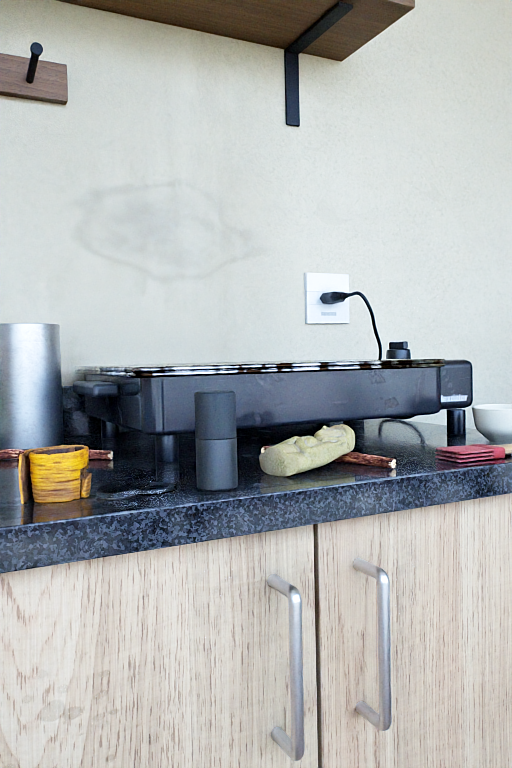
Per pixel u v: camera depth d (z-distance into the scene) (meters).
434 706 0.617
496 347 1.286
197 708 0.509
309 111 1.085
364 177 1.137
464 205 1.240
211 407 0.509
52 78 0.886
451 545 0.621
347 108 1.118
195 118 0.996
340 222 1.117
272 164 1.056
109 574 0.475
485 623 0.643
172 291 0.987
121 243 0.950
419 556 0.604
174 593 0.498
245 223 1.038
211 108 1.007
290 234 1.074
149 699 0.491
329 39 1.028
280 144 1.062
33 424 0.773
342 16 0.947
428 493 0.575
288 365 0.690
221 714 0.518
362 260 1.139
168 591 0.496
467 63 1.235
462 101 1.232
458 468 0.592
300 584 0.548
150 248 0.970
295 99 1.064
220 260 1.020
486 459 0.638
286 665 0.544
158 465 0.646
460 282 1.241
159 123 0.971
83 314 0.928
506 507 0.652
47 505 0.479
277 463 0.573
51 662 0.459
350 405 0.735
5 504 0.485
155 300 0.975
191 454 0.715
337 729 0.568
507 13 1.277
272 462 0.578
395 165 1.166
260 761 0.535
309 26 0.986
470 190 1.246
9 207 0.881
